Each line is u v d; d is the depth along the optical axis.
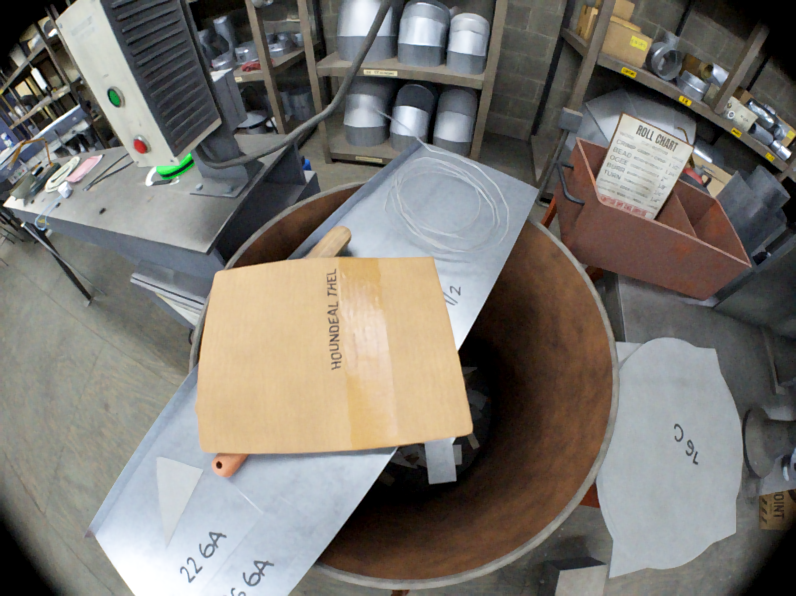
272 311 0.309
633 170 0.467
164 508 0.222
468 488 0.589
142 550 0.188
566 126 1.193
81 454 0.873
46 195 0.605
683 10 0.774
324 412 0.280
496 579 0.761
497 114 2.002
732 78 0.598
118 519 0.201
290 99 1.942
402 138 1.695
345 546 0.285
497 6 0.842
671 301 0.457
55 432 0.895
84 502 0.748
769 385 0.339
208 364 0.269
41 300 1.344
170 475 0.244
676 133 1.035
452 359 0.302
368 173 1.835
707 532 0.225
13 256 1.635
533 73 1.615
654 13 0.892
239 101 0.403
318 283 0.331
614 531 0.265
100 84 0.207
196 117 0.327
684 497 0.268
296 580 0.201
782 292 0.310
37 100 1.679
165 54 0.227
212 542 0.211
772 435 0.243
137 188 0.533
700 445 0.306
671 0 0.766
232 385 0.266
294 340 0.301
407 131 1.654
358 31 1.158
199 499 0.236
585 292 0.391
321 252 0.355
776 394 0.319
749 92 0.807
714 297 0.462
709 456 0.293
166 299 0.562
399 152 1.797
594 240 0.440
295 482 0.258
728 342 0.403
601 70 1.392
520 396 0.639
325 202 0.480
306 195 0.717
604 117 1.241
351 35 1.175
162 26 0.198
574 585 0.622
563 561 0.749
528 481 0.381
